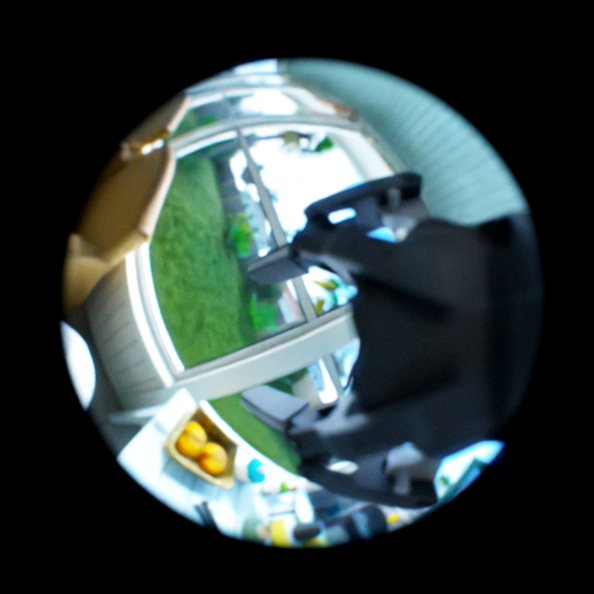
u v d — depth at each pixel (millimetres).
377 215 51
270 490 201
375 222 53
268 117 311
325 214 52
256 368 368
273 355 378
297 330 425
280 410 50
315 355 406
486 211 223
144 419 157
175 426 155
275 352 380
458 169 235
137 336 266
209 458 158
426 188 507
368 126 461
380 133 466
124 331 247
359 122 442
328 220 59
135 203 140
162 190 187
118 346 231
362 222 54
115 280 225
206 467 134
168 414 168
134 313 245
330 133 821
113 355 214
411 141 349
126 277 227
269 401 58
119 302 238
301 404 57
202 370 357
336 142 860
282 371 386
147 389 270
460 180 268
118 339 233
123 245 148
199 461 140
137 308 259
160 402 274
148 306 300
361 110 382
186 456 125
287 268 68
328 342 414
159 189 175
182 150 264
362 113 404
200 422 238
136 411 170
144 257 318
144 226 168
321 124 411
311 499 564
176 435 125
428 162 368
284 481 243
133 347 261
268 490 200
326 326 420
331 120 392
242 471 205
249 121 301
